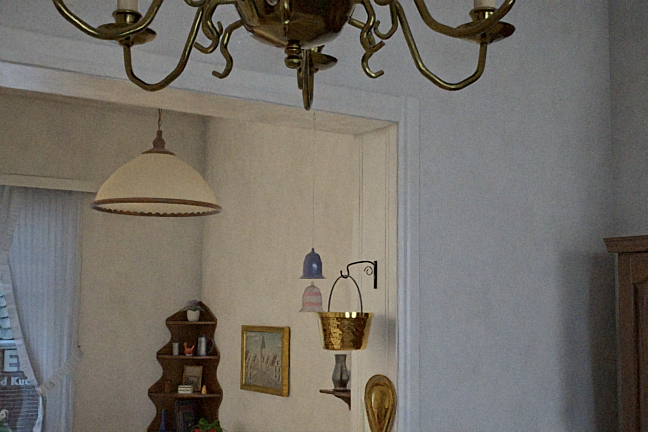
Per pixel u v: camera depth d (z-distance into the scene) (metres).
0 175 6.202
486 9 1.033
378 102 3.077
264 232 6.280
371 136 3.256
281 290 6.022
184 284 7.019
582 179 3.641
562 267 3.532
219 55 2.770
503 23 1.017
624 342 3.155
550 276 3.491
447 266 3.206
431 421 3.105
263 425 6.104
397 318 3.061
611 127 3.766
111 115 6.808
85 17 2.543
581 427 3.514
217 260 6.887
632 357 3.122
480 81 3.373
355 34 3.067
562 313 3.510
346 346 2.998
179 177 3.621
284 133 6.135
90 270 6.616
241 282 6.524
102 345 6.618
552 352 3.461
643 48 3.655
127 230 6.800
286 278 5.977
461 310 3.224
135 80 1.049
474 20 1.044
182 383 6.867
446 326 3.179
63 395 6.412
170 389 6.746
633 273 3.143
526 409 3.359
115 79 2.576
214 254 6.940
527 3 3.551
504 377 3.312
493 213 3.352
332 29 0.911
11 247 6.283
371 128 3.221
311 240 5.740
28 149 6.442
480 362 3.253
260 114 3.010
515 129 3.454
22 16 2.445
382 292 3.134
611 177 3.741
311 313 5.680
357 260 3.277
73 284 6.517
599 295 3.638
